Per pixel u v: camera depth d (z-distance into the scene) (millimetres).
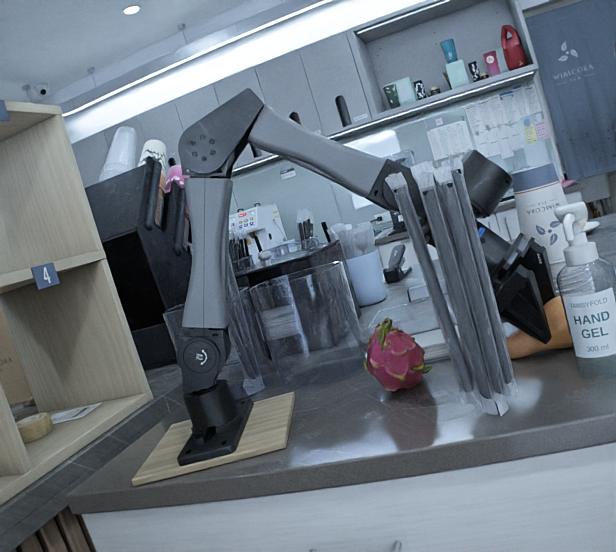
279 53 4322
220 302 759
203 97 4104
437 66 3999
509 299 711
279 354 1138
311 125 3920
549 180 796
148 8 3890
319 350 1117
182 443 804
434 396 727
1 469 812
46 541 825
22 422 1006
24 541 788
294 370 1066
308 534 664
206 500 684
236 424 786
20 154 1090
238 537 693
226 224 767
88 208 1079
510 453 567
